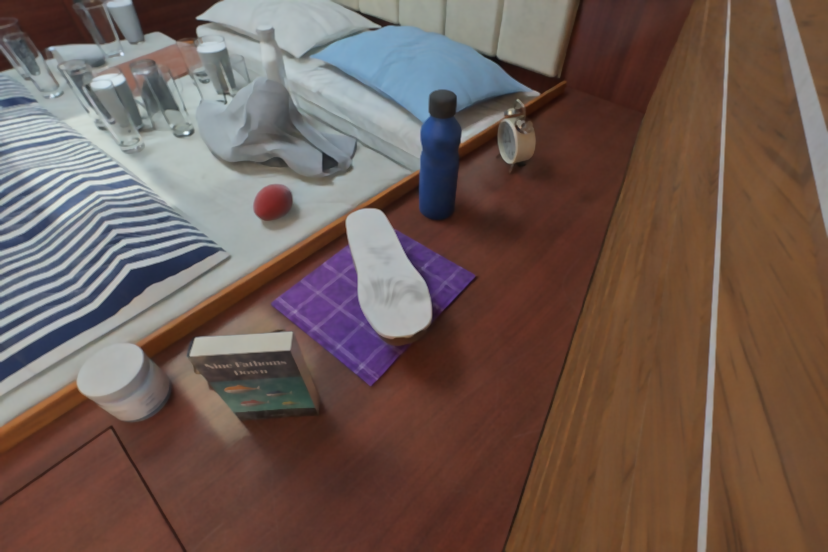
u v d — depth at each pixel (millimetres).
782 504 82
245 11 1443
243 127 882
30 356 587
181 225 770
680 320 185
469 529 475
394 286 610
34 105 1110
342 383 594
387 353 623
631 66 1107
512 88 1166
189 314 630
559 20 1125
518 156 896
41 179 801
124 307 651
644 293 276
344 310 676
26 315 617
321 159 896
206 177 921
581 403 344
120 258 657
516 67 1337
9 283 655
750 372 112
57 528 470
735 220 167
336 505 490
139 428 547
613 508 174
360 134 1238
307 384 505
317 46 1420
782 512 81
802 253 110
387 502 493
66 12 2039
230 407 523
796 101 161
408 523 478
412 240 788
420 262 750
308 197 878
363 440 541
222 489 500
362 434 546
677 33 998
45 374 597
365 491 500
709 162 243
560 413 442
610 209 864
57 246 711
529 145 883
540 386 595
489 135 1024
